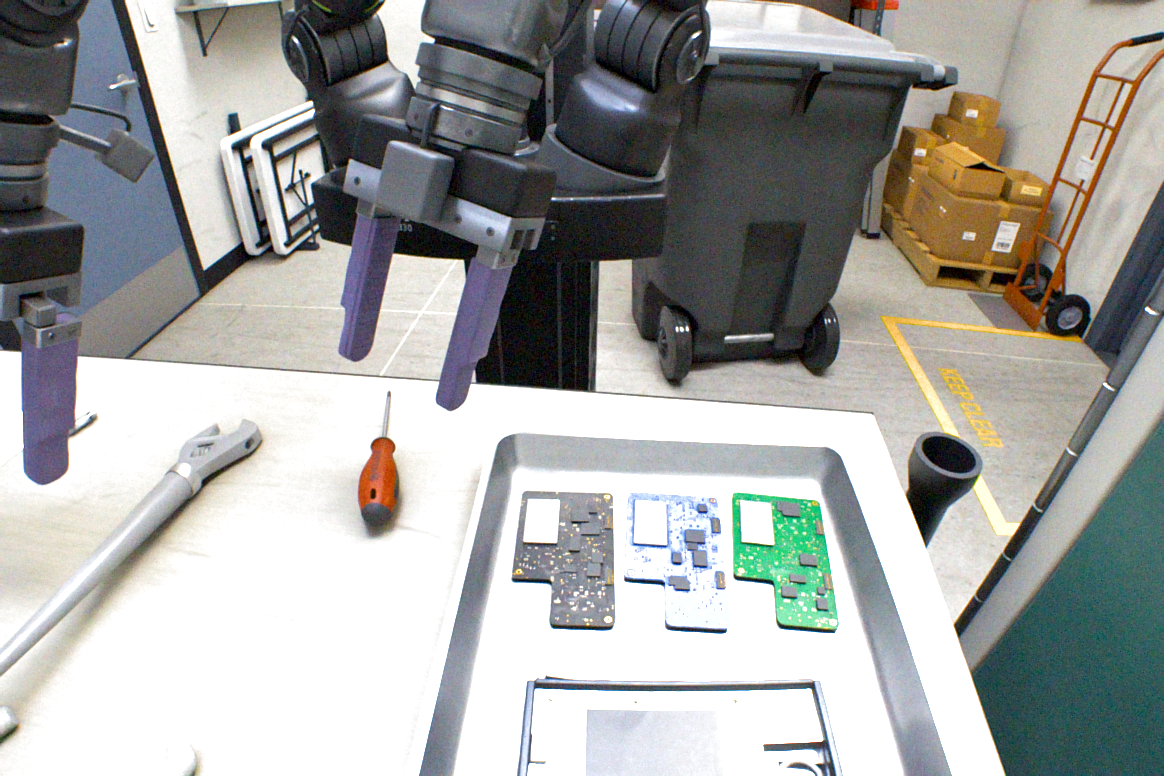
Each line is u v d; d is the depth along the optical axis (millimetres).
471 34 286
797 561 369
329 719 291
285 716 291
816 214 1771
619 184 691
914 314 2535
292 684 306
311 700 299
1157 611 264
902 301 2632
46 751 265
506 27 281
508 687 309
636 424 488
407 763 275
